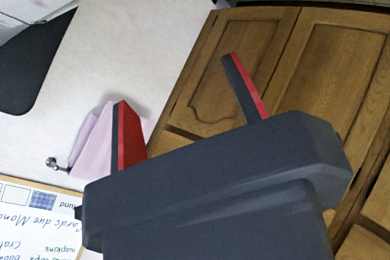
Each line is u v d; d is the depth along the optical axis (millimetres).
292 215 72
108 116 895
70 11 631
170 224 94
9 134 831
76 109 902
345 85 516
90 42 787
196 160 92
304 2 646
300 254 68
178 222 93
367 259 467
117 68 886
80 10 707
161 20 846
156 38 882
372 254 459
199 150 92
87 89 880
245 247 78
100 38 793
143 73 944
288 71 637
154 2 792
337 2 556
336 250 543
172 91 1040
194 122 911
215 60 861
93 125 922
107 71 875
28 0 103
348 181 74
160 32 874
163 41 902
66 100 866
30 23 145
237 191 82
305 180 73
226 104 818
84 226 116
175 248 91
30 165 930
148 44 883
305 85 606
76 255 1249
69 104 879
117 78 908
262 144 79
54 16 621
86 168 958
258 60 724
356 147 497
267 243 74
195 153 92
